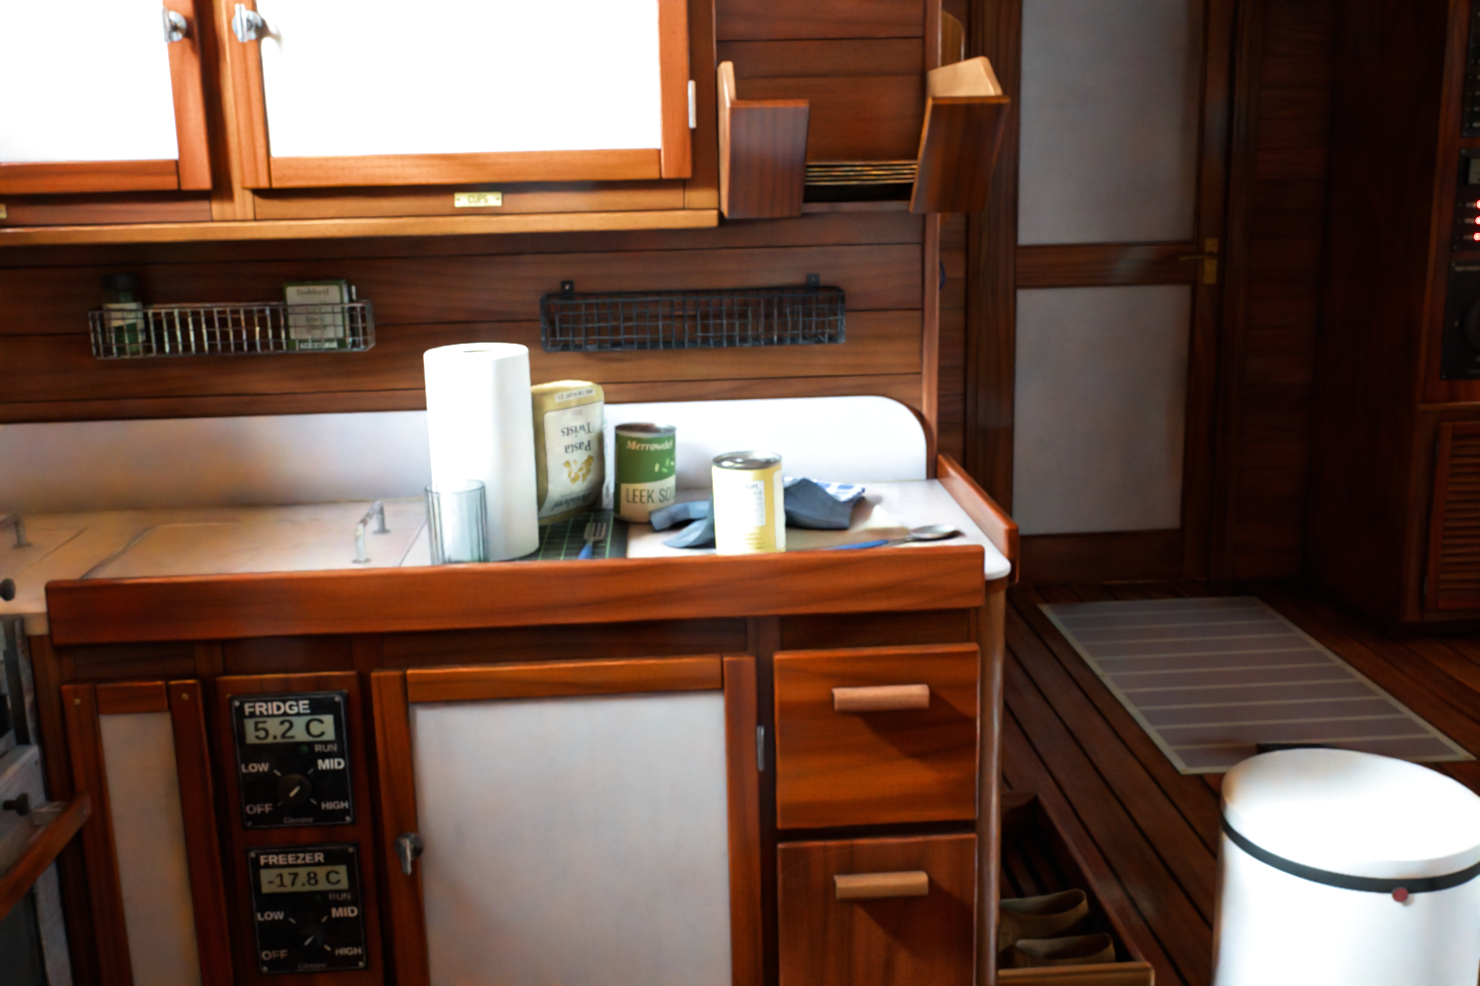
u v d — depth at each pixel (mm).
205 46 1649
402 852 1559
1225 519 4565
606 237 1932
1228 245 4374
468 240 1921
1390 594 4055
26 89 1632
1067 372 4473
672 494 1836
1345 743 3374
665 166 1691
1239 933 1759
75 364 1924
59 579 1637
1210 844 2916
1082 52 4263
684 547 1710
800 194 1613
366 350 1896
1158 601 4432
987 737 1629
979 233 4317
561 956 1635
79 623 1508
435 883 1606
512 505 1650
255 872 1587
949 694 1590
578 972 1641
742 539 1624
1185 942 2564
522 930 1625
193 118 1646
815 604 1555
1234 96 4281
